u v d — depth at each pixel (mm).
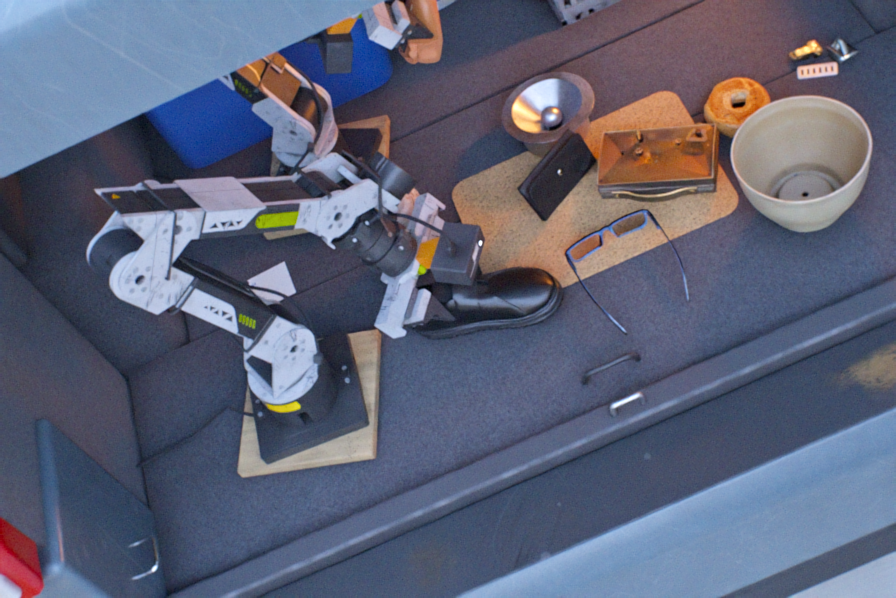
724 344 1549
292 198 1443
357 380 1644
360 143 1877
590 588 1497
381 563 1523
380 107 1950
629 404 1517
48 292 1653
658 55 1841
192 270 1438
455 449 1578
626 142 1722
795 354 1500
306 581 1539
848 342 1503
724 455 1470
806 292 1555
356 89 1962
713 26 1841
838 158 1614
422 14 1559
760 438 1469
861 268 1551
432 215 1619
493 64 1930
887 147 1637
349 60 1574
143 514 1615
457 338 1670
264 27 345
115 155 1857
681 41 1843
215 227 1368
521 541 1485
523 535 1489
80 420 1589
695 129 1700
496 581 1476
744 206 1652
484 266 1720
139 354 1791
